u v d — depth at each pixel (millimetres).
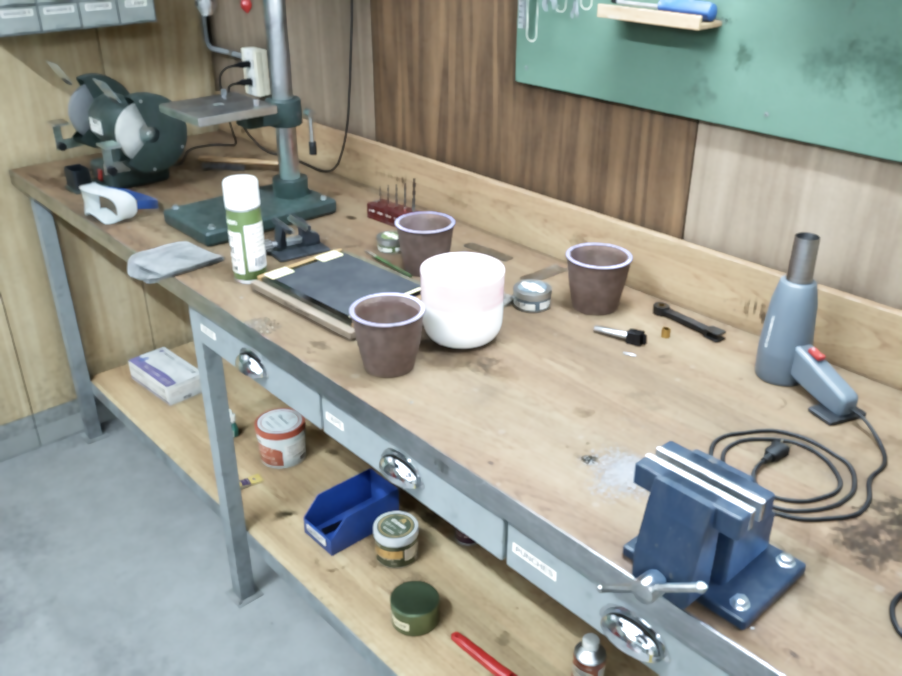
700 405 1291
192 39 2585
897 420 1255
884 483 1123
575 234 1731
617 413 1271
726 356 1425
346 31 2111
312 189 2198
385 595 1875
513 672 1618
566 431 1229
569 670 1697
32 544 2311
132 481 2555
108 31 2415
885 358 1331
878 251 1308
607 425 1242
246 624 2063
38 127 2378
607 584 938
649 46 1475
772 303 1309
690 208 1534
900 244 1281
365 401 1300
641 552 909
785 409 1281
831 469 1150
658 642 1002
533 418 1258
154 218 2005
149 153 2104
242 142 2595
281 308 1582
